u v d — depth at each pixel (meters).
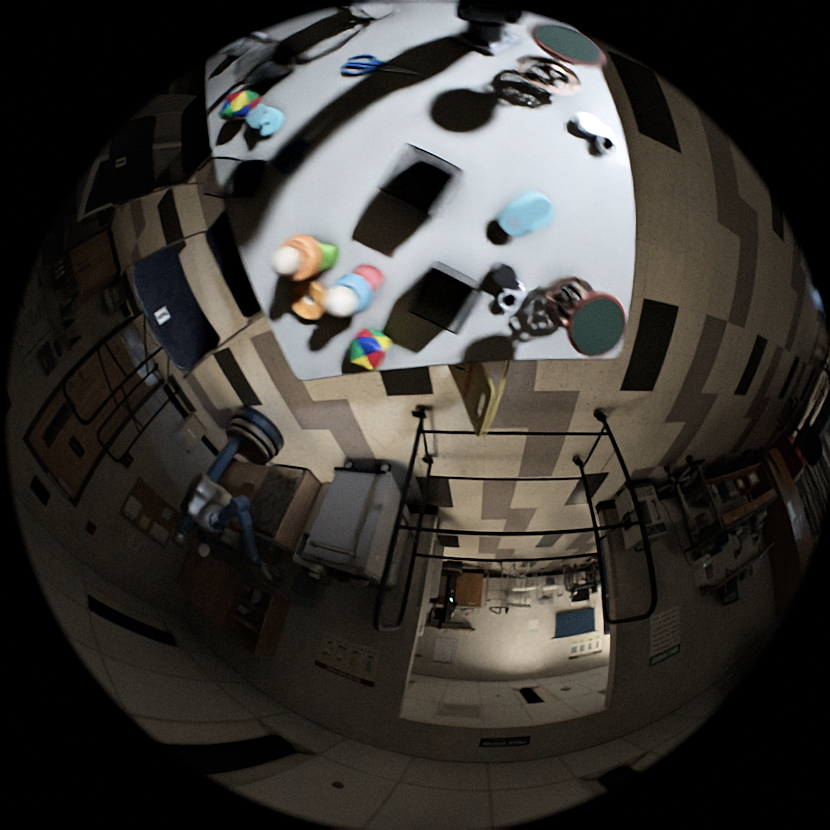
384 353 0.436
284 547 1.936
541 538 2.877
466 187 0.242
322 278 0.377
